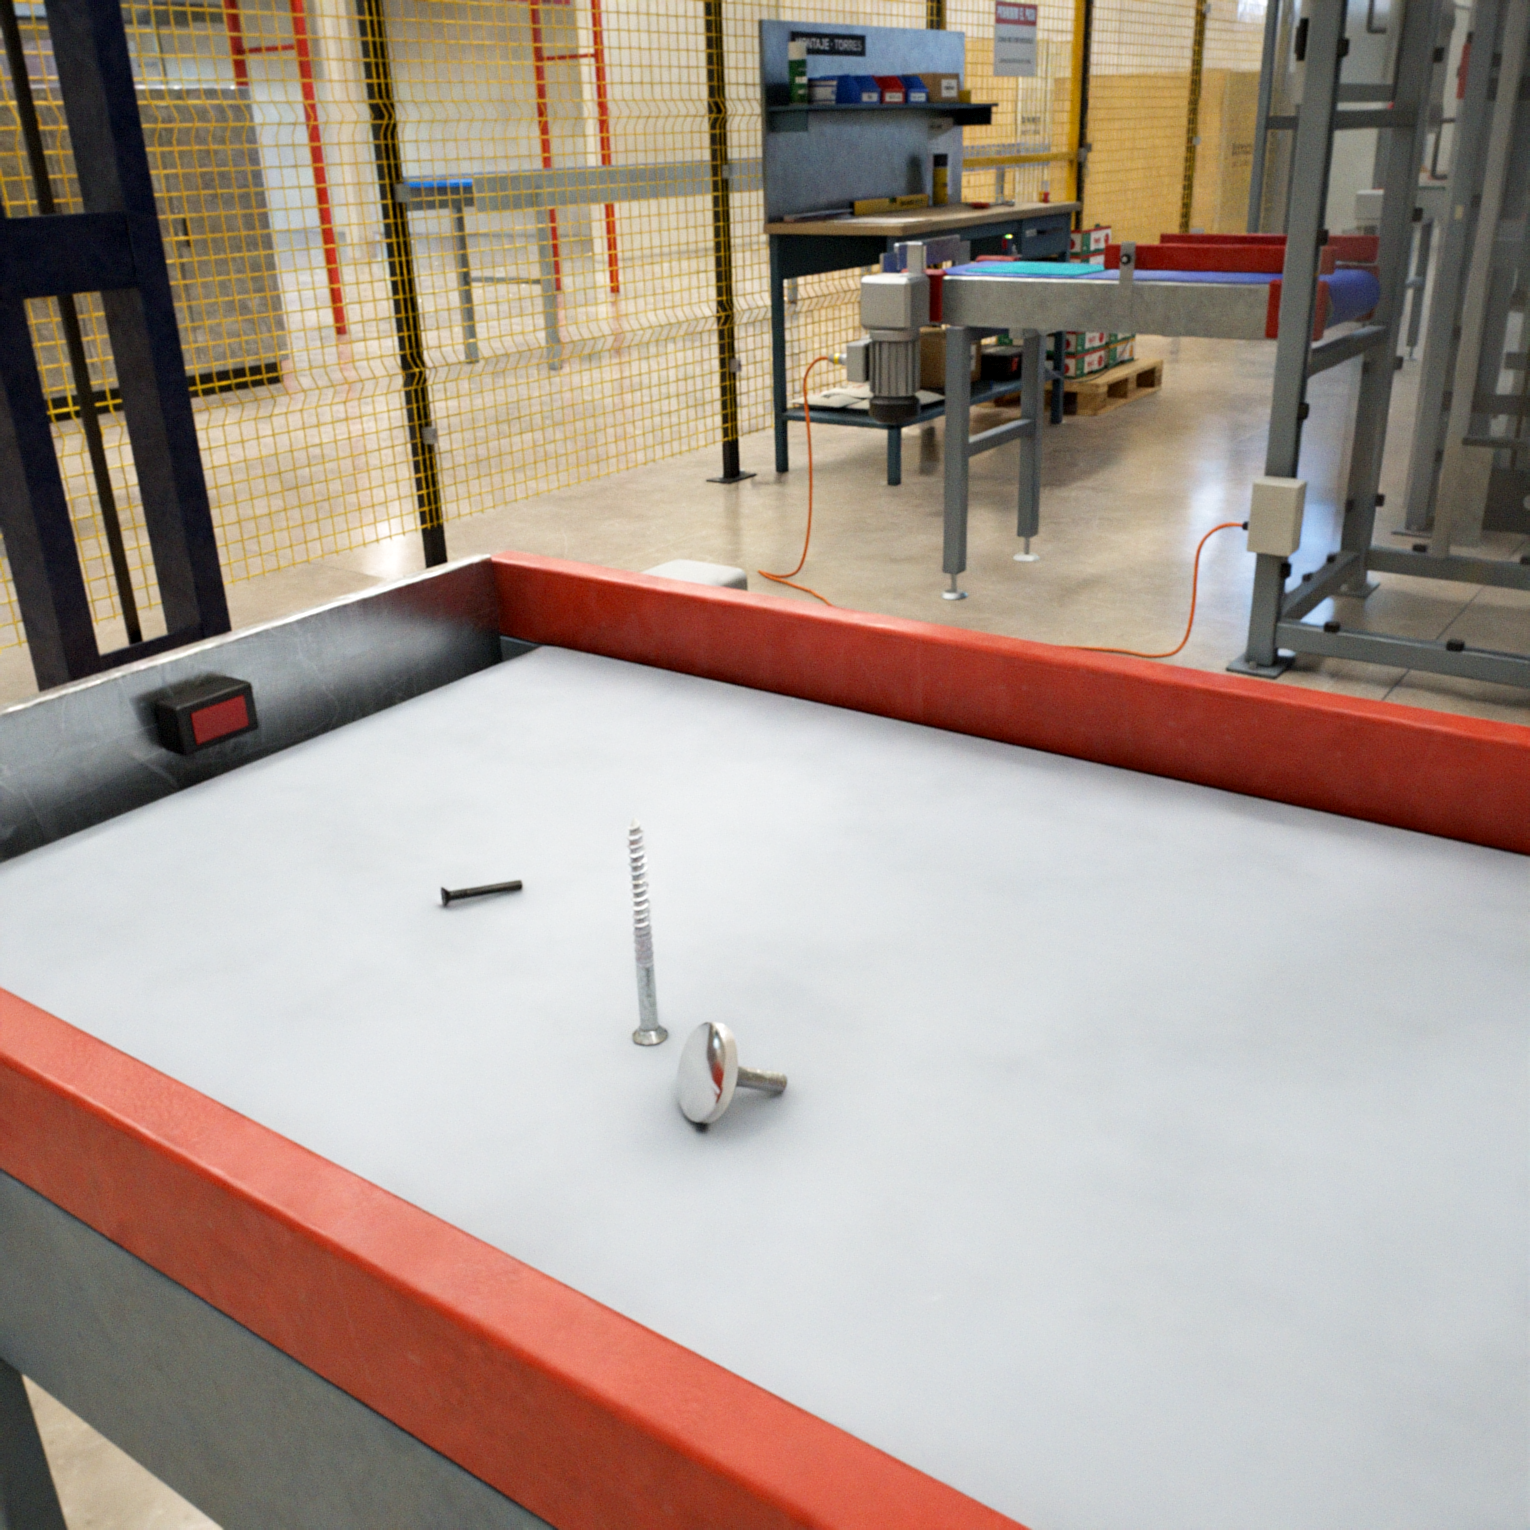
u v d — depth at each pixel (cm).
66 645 248.0
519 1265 33.3
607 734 74.9
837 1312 37.9
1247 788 66.4
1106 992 51.4
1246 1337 36.7
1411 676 345.7
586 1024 50.5
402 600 83.6
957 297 385.2
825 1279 39.0
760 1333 37.3
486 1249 33.8
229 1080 48.1
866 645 75.8
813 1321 37.6
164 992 53.3
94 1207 41.4
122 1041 50.4
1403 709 62.6
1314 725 63.6
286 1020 51.3
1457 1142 43.3
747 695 79.5
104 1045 42.0
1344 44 298.6
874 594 419.5
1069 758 70.3
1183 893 57.8
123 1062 41.2
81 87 237.1
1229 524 340.1
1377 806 63.2
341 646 80.7
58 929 57.8
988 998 51.2
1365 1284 38.2
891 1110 45.6
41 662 254.0
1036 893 58.1
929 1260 39.5
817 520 500.9
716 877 60.2
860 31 558.6
